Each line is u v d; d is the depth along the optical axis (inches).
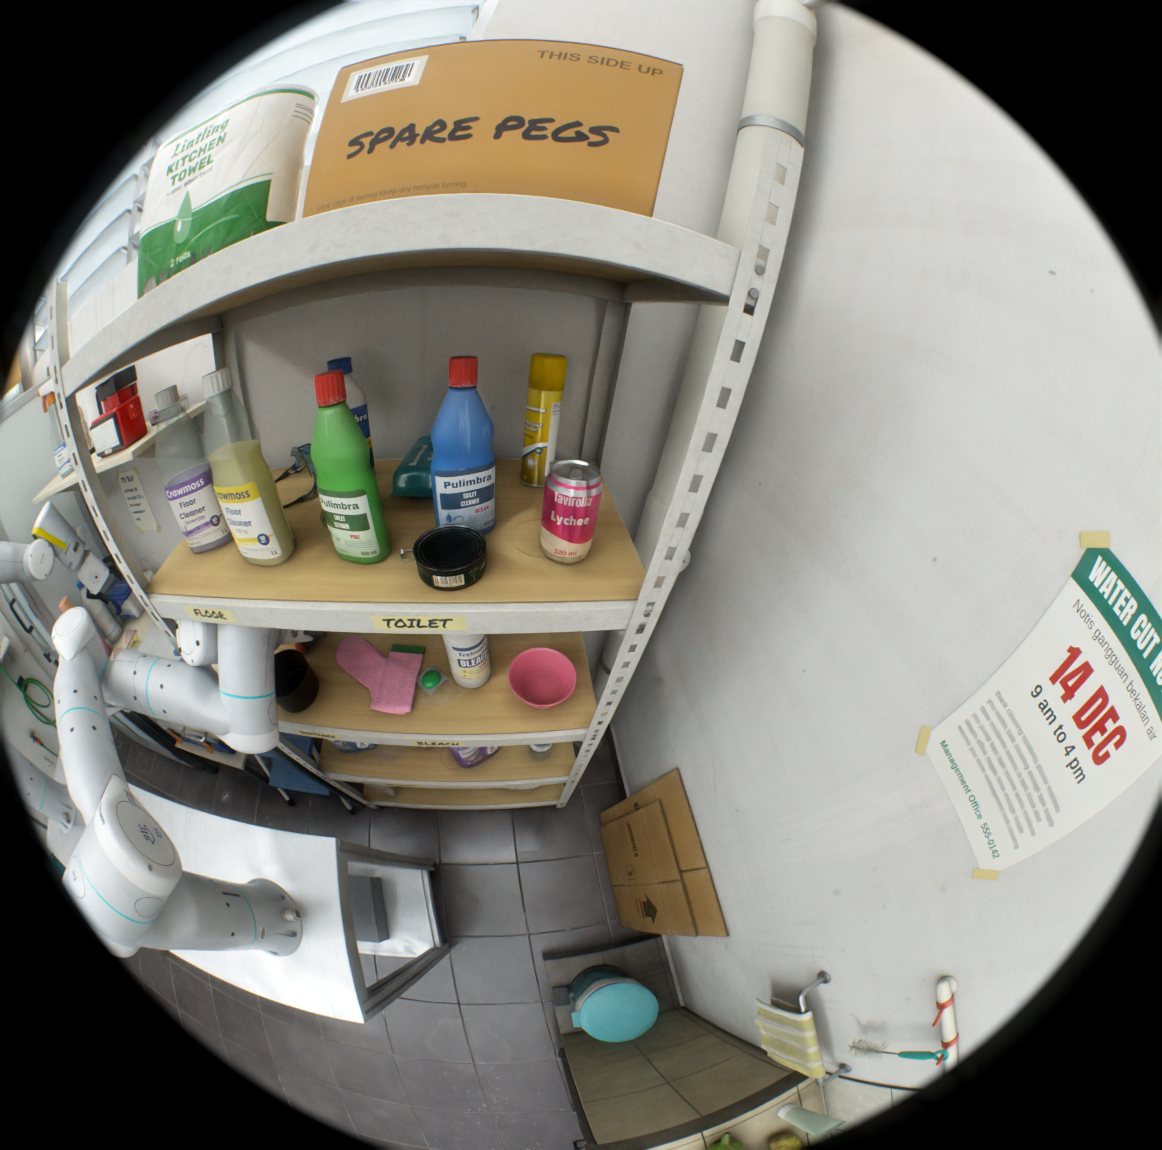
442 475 14.10
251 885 8.30
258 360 14.86
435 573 13.41
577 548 15.93
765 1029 6.97
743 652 24.17
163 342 6.25
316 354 16.60
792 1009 7.09
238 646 12.06
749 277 6.88
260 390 16.40
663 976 24.21
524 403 23.39
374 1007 6.78
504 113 3.82
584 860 40.69
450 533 15.35
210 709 10.42
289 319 14.04
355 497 12.06
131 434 7.60
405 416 21.87
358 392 16.24
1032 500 5.28
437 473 14.05
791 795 17.24
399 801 38.14
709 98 7.44
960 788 6.88
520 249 5.94
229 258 3.09
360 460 11.48
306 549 14.30
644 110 4.01
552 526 15.23
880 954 5.90
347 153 3.39
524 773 33.81
